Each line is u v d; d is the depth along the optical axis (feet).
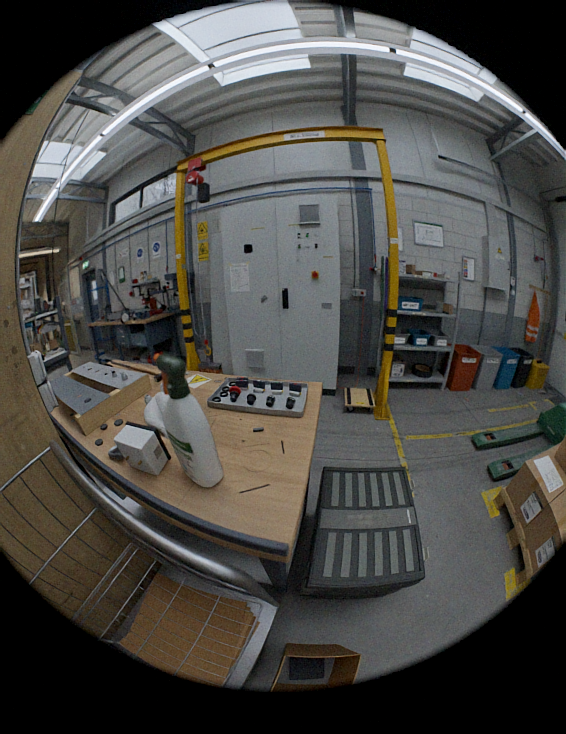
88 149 3.218
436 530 2.177
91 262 11.241
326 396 7.526
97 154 5.508
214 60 1.518
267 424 1.782
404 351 8.185
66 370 4.330
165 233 9.137
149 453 1.118
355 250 7.441
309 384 2.453
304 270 6.320
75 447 1.153
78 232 10.861
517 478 1.641
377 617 0.921
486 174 3.891
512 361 5.390
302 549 2.515
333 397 7.426
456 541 1.724
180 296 7.078
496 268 5.352
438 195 5.628
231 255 6.713
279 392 2.228
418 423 5.414
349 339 8.668
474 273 6.183
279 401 2.117
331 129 4.119
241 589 0.747
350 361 8.950
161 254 9.569
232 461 1.364
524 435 2.956
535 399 4.330
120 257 10.327
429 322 7.445
